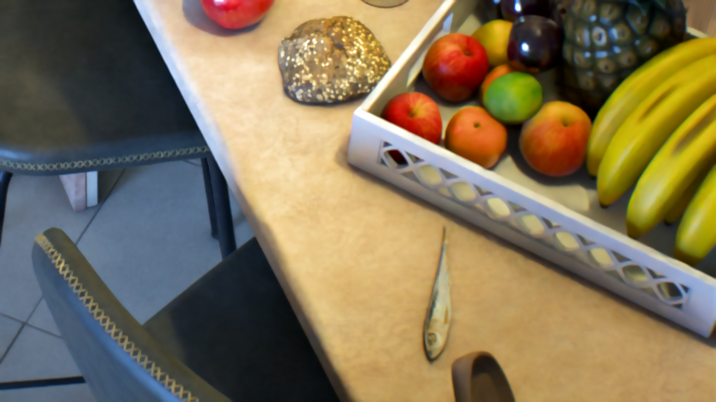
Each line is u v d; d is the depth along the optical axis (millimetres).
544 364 1577
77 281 1514
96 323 1486
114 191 2909
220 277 1906
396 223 1698
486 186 1654
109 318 1484
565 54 1738
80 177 2824
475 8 1900
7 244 2829
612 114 1667
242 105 1810
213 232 2826
